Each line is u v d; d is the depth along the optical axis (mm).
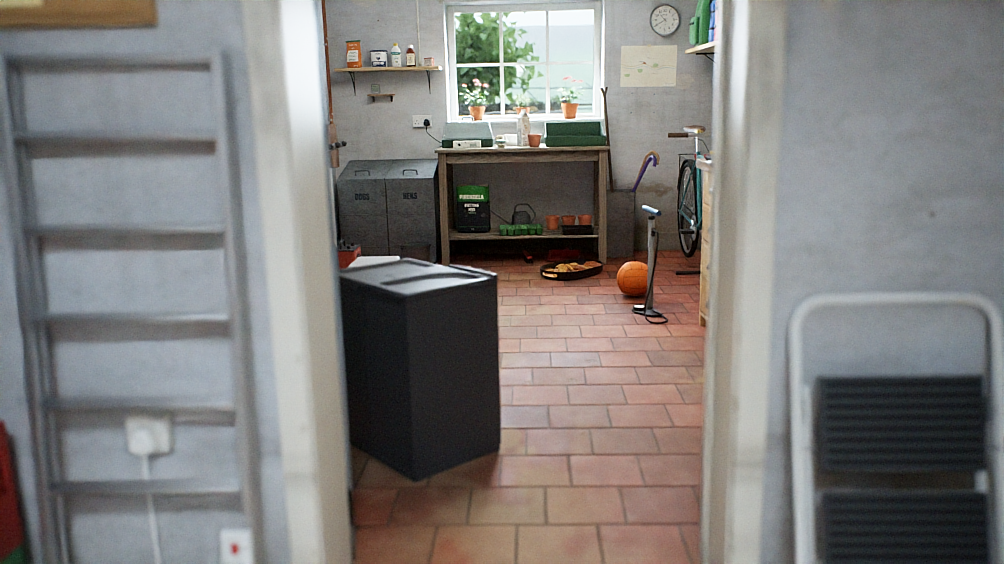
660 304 4724
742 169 1604
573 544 2204
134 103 1611
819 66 1559
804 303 1640
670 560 2119
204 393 1740
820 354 1685
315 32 1851
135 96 1608
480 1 6044
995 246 1626
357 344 2729
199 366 1727
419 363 2520
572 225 6021
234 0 1562
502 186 6327
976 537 1600
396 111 6224
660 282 5283
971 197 1606
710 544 1943
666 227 6362
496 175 6309
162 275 1686
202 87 1600
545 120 6185
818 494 1753
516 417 3089
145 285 1691
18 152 1600
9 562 1706
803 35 1548
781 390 1705
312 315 1749
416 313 2484
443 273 2758
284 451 1746
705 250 4088
